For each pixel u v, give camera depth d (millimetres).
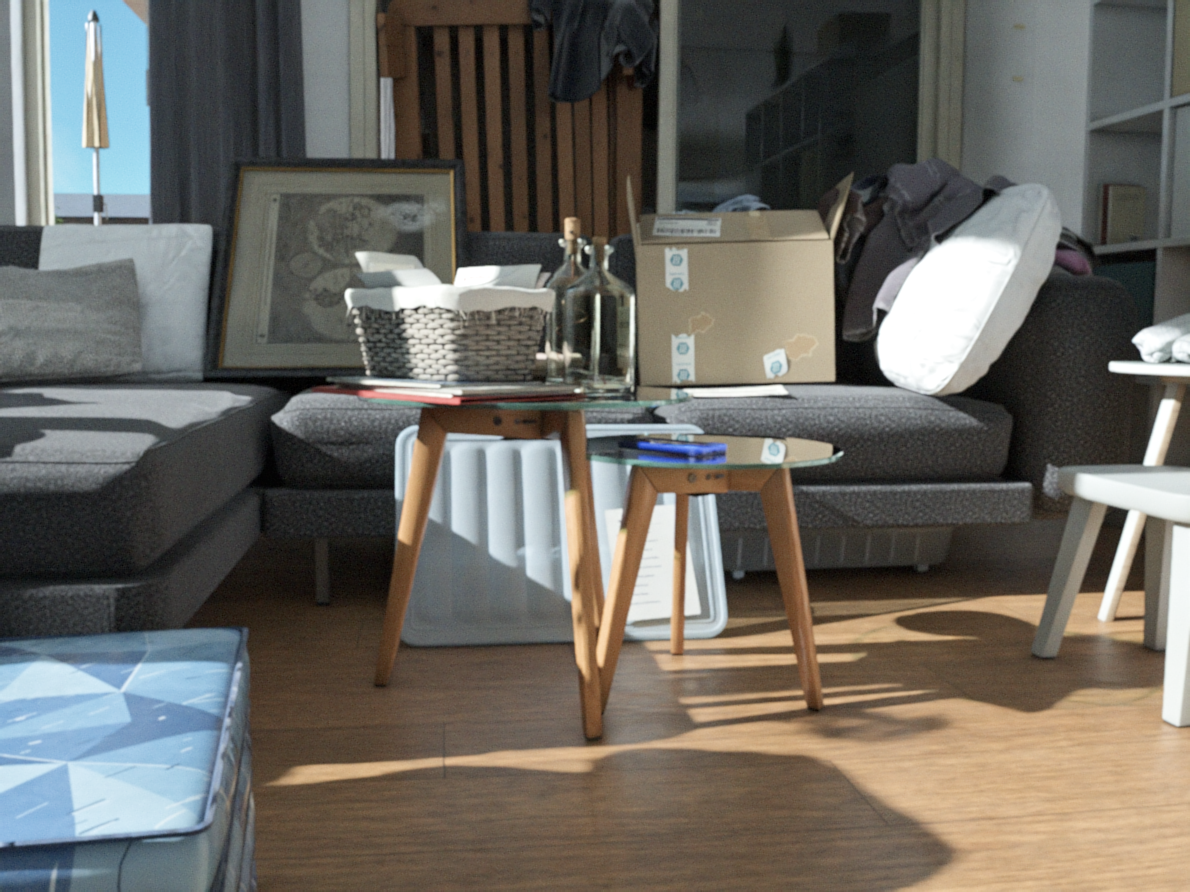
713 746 1465
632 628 1959
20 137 3737
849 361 2665
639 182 4137
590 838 1197
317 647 1899
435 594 1930
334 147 3827
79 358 2277
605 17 3880
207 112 3643
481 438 2063
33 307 2378
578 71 3899
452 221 2841
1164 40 3222
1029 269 2095
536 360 1766
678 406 2191
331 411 2062
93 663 904
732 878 1110
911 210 2631
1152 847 1171
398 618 1676
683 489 1608
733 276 2421
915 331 2257
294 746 1449
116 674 877
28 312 2363
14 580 1331
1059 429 2256
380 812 1255
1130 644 1945
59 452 1326
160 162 3621
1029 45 4129
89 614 1310
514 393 1457
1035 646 1876
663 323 2434
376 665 1691
